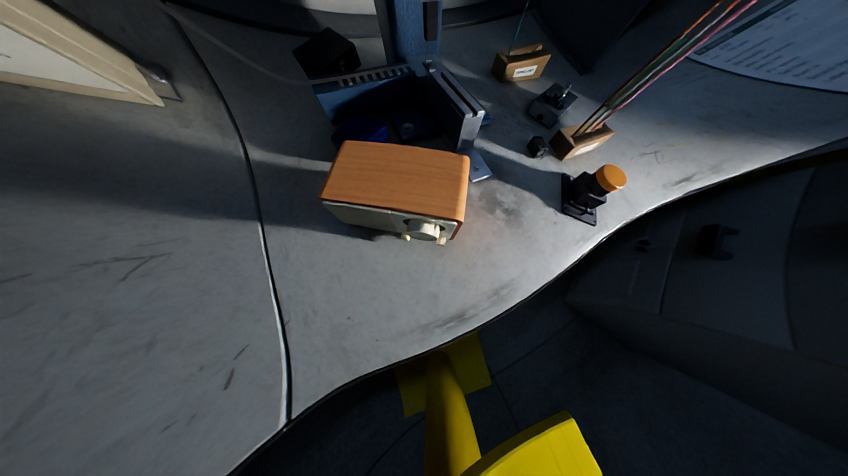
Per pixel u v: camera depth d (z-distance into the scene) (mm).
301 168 258
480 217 260
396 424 827
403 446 810
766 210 690
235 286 199
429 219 168
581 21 416
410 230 180
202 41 309
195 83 283
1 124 237
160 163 239
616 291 791
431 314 217
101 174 229
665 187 324
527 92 375
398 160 176
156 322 187
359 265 225
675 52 205
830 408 628
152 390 175
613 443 918
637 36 471
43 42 231
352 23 378
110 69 251
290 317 194
